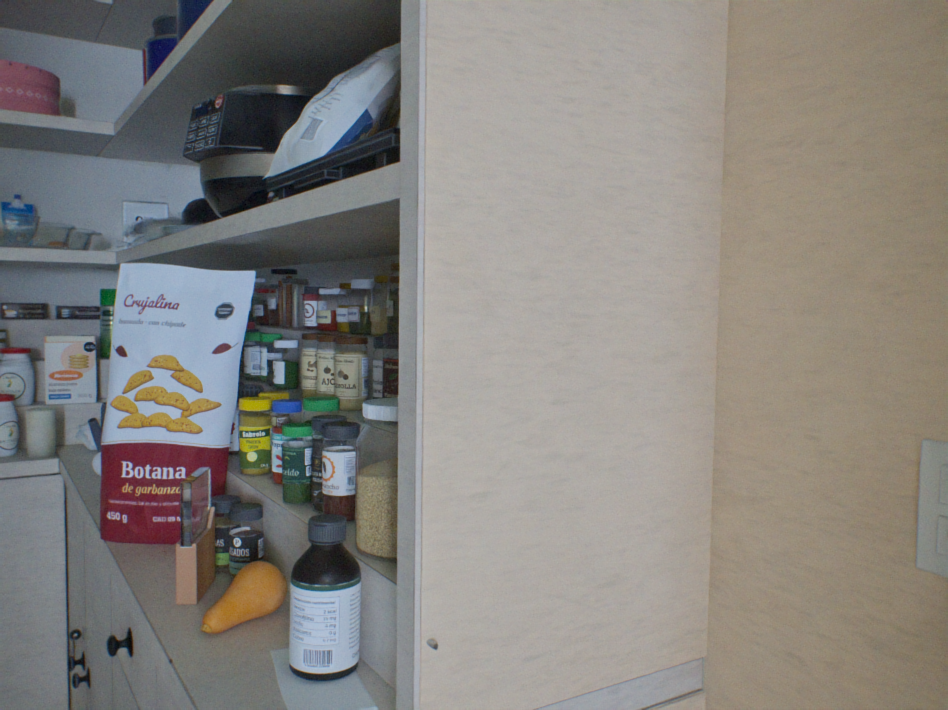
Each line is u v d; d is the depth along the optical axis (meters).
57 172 2.430
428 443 0.718
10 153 2.363
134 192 2.546
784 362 0.831
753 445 0.866
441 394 0.722
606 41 0.795
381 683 0.853
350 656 0.859
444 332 0.719
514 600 0.779
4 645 2.016
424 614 0.727
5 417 2.035
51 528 2.054
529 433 0.776
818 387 0.798
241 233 1.168
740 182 0.873
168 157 2.482
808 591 0.813
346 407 1.295
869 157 0.747
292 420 1.435
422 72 0.696
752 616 0.873
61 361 2.208
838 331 0.778
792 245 0.819
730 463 0.893
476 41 0.718
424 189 0.703
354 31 1.306
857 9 0.754
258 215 1.097
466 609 0.751
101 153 2.429
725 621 0.904
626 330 0.832
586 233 0.797
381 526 0.890
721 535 0.906
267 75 1.567
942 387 0.696
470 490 0.745
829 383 0.787
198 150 1.410
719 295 0.901
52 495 2.051
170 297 1.347
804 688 0.819
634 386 0.843
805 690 0.818
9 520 2.004
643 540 0.864
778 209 0.833
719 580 0.910
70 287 2.468
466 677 0.755
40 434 2.038
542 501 0.789
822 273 0.791
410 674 0.734
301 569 0.849
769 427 0.848
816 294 0.797
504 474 0.763
